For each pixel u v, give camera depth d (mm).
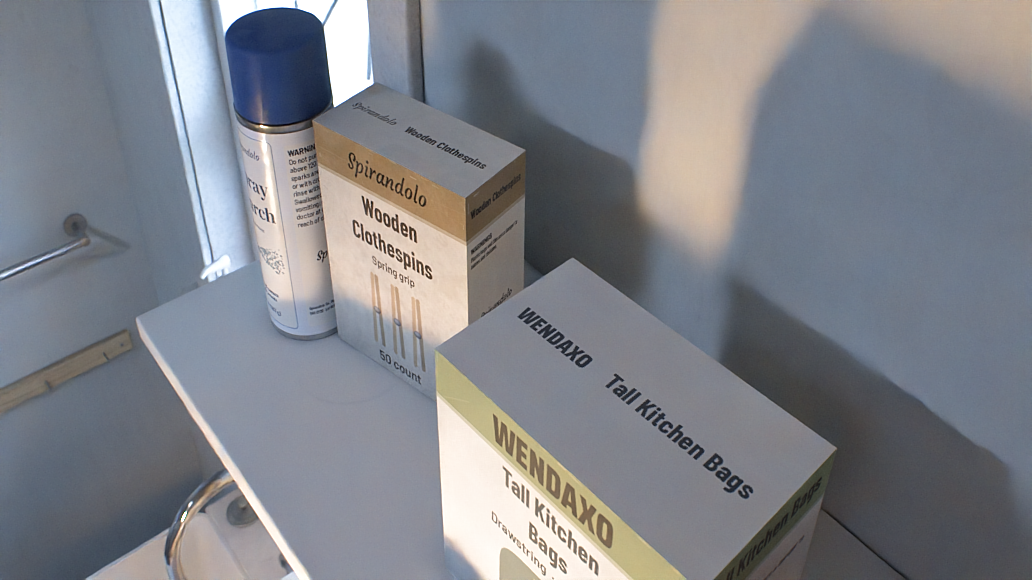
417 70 790
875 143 468
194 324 702
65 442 2004
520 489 444
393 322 636
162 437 2173
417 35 774
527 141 709
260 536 1713
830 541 567
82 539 2144
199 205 1483
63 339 1897
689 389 441
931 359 485
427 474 601
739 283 579
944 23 419
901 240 475
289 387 655
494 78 716
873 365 517
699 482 400
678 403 434
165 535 1716
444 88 779
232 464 607
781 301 556
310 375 664
